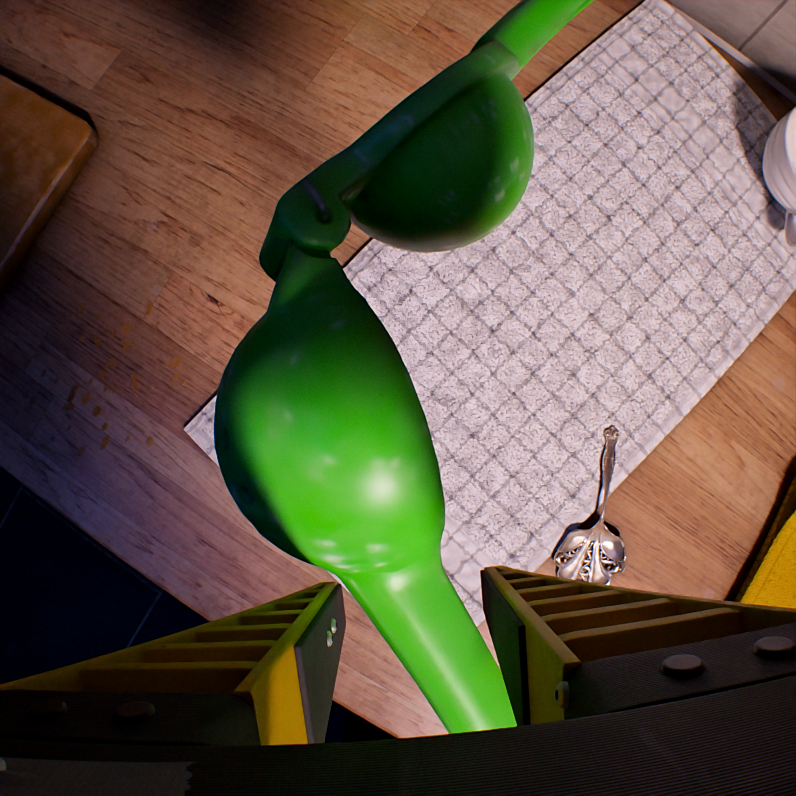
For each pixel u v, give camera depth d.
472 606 0.459
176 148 0.467
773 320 0.469
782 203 0.442
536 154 0.465
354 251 0.467
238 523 0.462
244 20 0.470
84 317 0.464
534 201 0.465
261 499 0.119
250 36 0.469
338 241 0.128
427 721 0.461
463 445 0.461
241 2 0.470
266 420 0.114
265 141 0.468
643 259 0.465
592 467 0.461
